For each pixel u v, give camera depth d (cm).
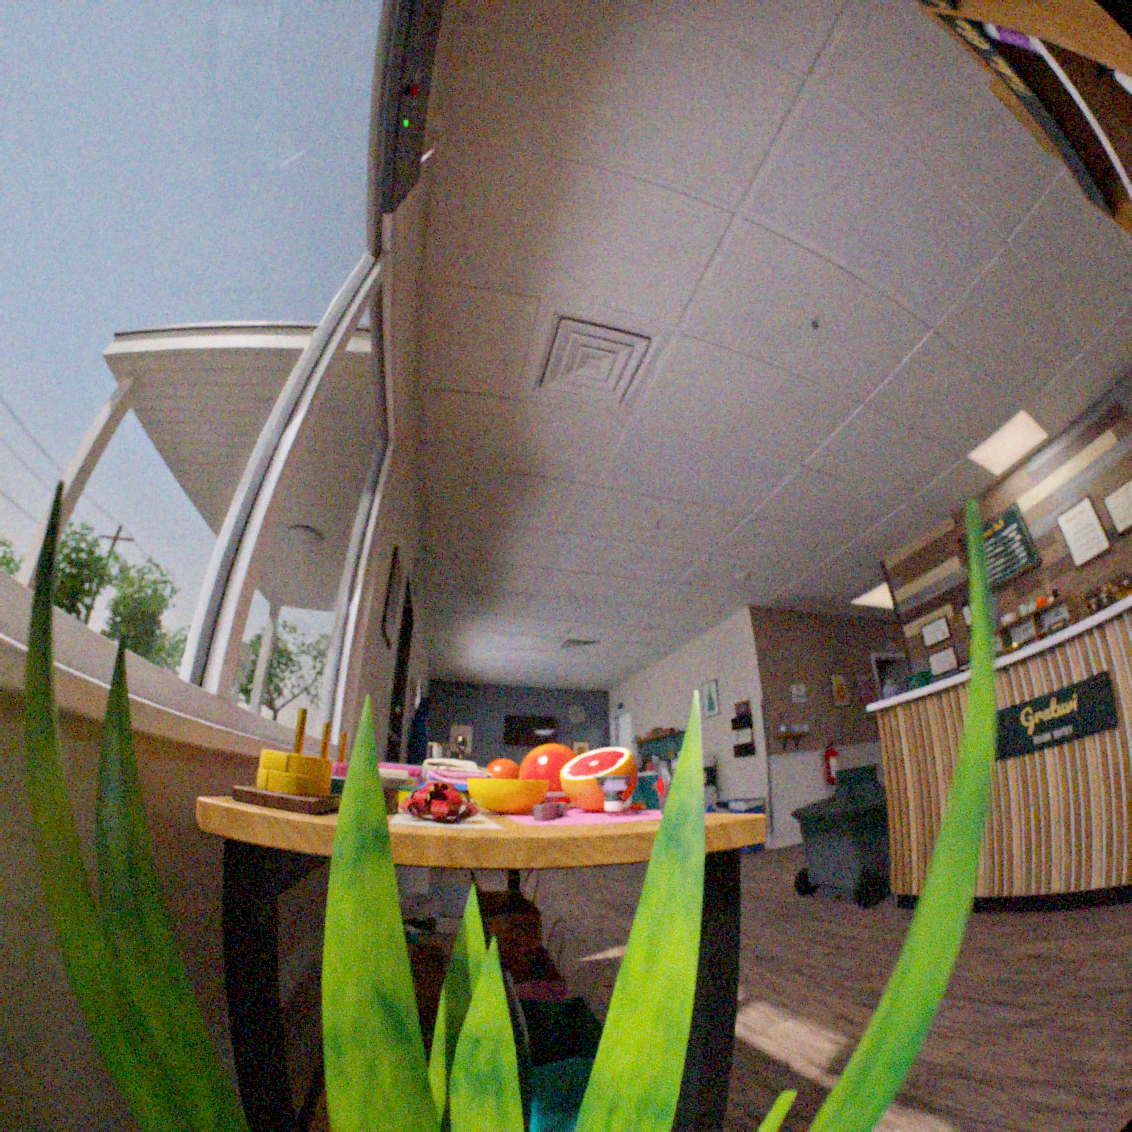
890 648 500.6
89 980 5.2
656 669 675.6
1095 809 64.1
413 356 173.8
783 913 175.7
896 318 151.9
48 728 8.2
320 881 92.5
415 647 403.2
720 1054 27.1
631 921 198.6
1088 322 104.1
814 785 394.7
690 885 21.4
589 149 109.6
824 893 186.6
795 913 171.5
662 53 75.0
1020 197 73.6
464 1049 17.9
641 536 342.6
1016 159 60.1
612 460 263.6
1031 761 97.3
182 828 36.6
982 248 104.1
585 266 153.5
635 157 111.1
